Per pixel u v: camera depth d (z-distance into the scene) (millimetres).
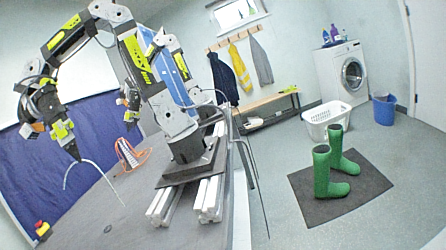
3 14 337
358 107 1264
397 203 326
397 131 592
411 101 460
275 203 1052
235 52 2000
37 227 442
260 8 1788
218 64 2102
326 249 525
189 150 353
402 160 431
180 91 1656
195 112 1924
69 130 305
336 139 809
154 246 247
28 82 211
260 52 1859
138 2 1621
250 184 1312
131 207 415
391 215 324
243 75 2095
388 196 408
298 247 655
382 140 700
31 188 481
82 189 767
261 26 1802
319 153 804
